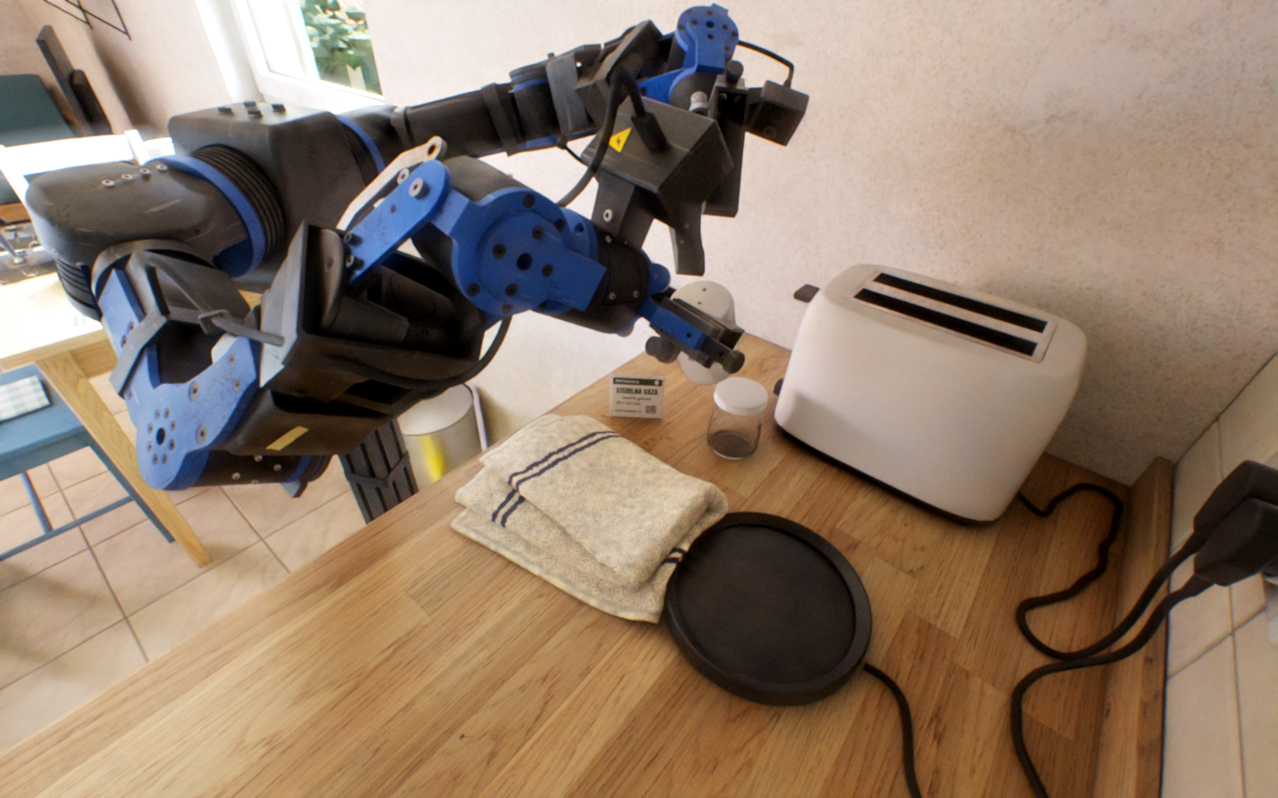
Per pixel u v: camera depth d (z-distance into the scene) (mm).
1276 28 425
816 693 416
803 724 415
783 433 671
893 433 567
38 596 1439
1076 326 538
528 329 1291
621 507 538
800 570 506
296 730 399
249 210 452
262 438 277
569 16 829
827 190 700
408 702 417
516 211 228
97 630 1372
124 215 372
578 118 574
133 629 1380
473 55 997
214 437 271
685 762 392
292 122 478
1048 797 383
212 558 1550
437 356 265
